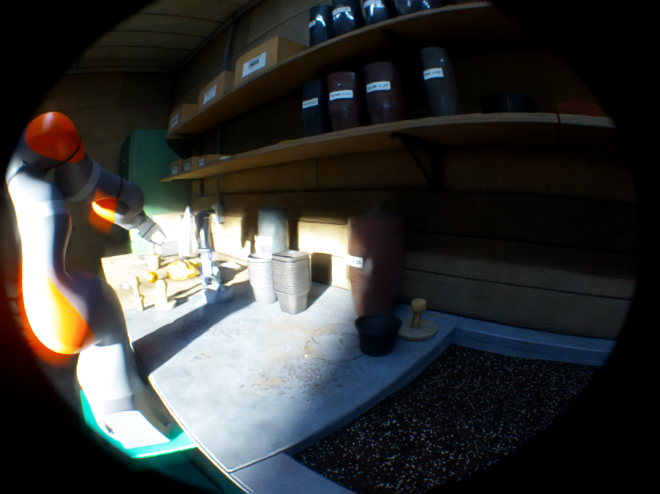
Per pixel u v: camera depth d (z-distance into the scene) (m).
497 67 0.569
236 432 0.340
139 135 1.726
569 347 0.466
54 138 0.337
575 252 0.518
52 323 0.284
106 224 2.212
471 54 0.609
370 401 0.453
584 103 0.315
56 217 0.357
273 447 0.310
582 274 0.503
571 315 0.524
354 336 0.716
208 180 1.872
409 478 0.243
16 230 1.451
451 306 0.806
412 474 0.253
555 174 0.548
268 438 0.332
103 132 2.009
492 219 0.688
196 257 1.696
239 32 1.455
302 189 1.223
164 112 2.426
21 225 0.302
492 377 0.522
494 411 0.384
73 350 0.314
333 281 1.146
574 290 0.521
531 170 0.598
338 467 0.294
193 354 0.595
